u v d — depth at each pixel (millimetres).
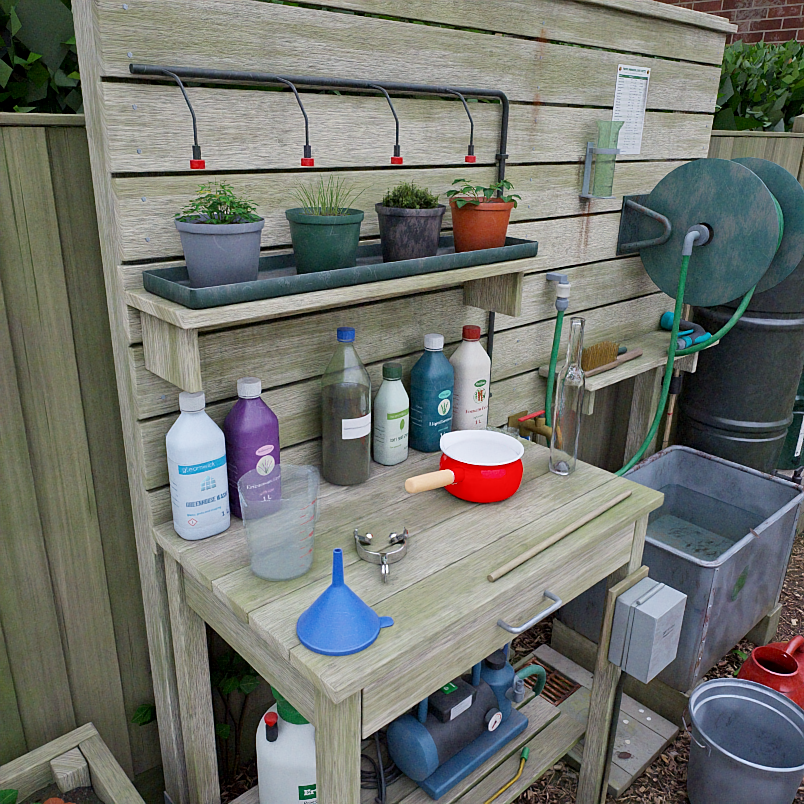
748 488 2337
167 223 1137
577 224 1867
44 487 1316
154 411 1209
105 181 1098
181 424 1171
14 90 1336
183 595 1279
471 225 1423
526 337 1851
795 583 2650
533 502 1378
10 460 1253
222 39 1117
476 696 1579
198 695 1364
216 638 1677
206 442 1177
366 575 1143
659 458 2417
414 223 1288
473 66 1479
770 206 1746
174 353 1084
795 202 1889
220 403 1295
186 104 1107
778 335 2270
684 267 1859
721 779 1641
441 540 1244
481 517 1320
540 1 1558
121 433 1374
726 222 1829
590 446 2599
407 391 1608
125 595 1479
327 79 1240
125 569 1462
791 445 2701
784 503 2263
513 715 1681
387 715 1033
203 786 1436
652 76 1913
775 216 1744
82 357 1292
